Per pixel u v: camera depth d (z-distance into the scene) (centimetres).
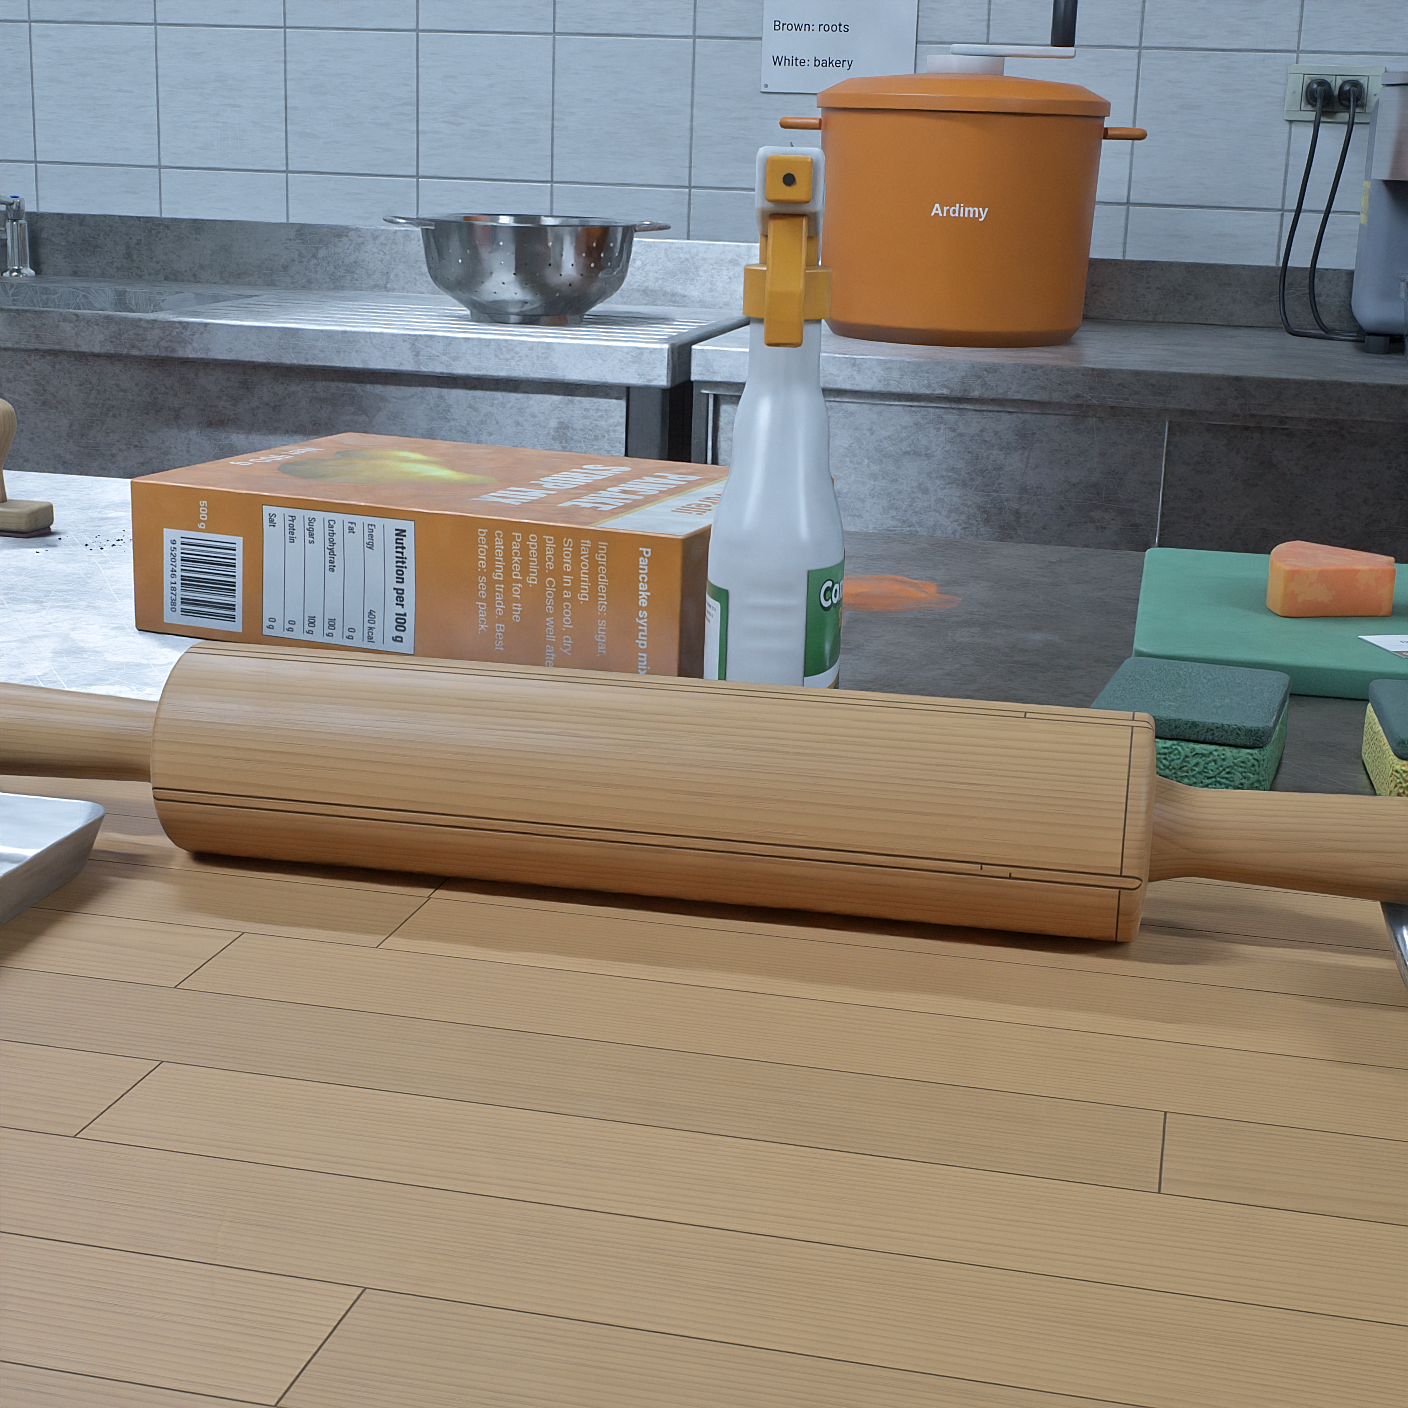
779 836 64.2
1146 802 62.2
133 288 311.0
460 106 312.3
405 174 316.5
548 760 65.4
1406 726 78.9
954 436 241.4
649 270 309.2
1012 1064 56.9
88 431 265.8
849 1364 42.8
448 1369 42.2
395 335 250.7
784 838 64.1
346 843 67.7
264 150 320.4
